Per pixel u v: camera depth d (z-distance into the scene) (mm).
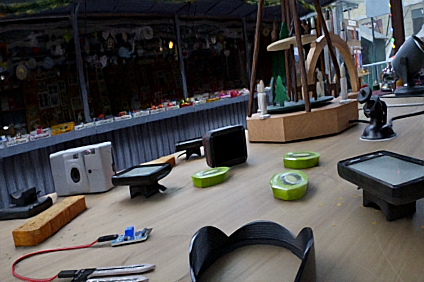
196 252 159
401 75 836
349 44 5702
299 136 483
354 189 237
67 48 4685
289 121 482
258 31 584
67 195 423
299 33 493
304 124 479
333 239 170
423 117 464
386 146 342
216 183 334
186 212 266
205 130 4433
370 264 138
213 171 351
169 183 384
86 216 311
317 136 497
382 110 389
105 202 353
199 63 7354
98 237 246
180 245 204
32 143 2652
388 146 340
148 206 306
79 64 3191
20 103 4776
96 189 407
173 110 3738
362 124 521
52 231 271
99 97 5536
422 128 389
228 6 4213
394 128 430
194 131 4308
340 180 265
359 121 481
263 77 6527
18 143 2595
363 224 178
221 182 339
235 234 184
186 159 533
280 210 229
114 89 5654
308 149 415
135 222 266
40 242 252
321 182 271
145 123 3768
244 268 162
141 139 3742
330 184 261
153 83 6286
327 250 161
